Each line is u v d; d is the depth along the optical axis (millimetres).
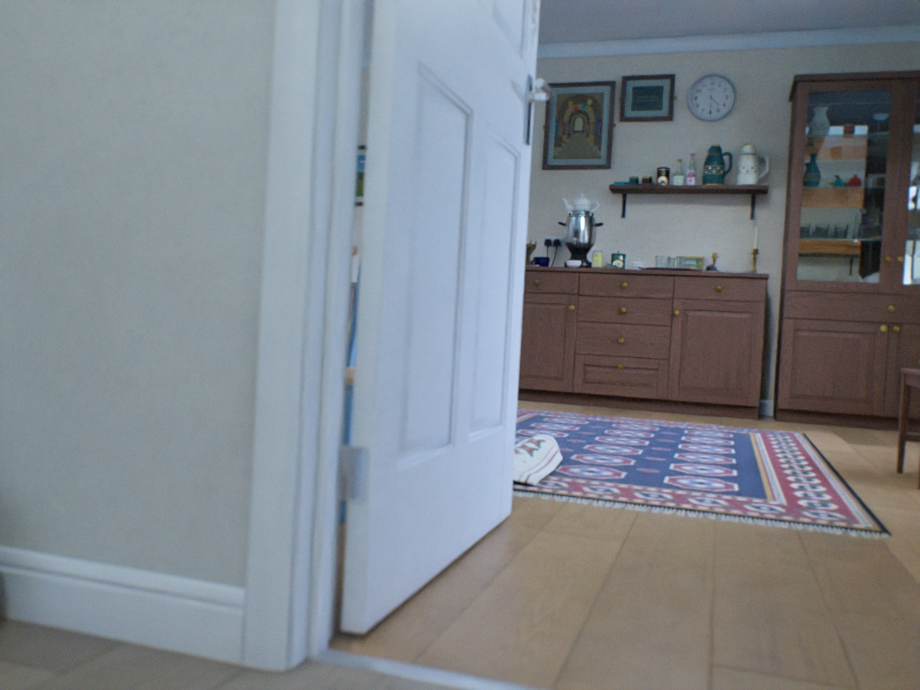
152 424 1155
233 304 1116
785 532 2030
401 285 1259
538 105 5669
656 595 1483
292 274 1074
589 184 5564
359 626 1199
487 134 1687
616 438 3583
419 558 1411
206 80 1128
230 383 1117
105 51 1179
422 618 1303
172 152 1145
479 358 1701
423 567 1433
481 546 1747
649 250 5445
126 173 1168
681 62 5382
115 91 1174
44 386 1212
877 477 2966
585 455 3044
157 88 1152
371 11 5176
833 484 2705
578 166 5564
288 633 1086
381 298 1189
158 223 1152
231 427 1117
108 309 1178
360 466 1196
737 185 5089
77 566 1183
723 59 5303
